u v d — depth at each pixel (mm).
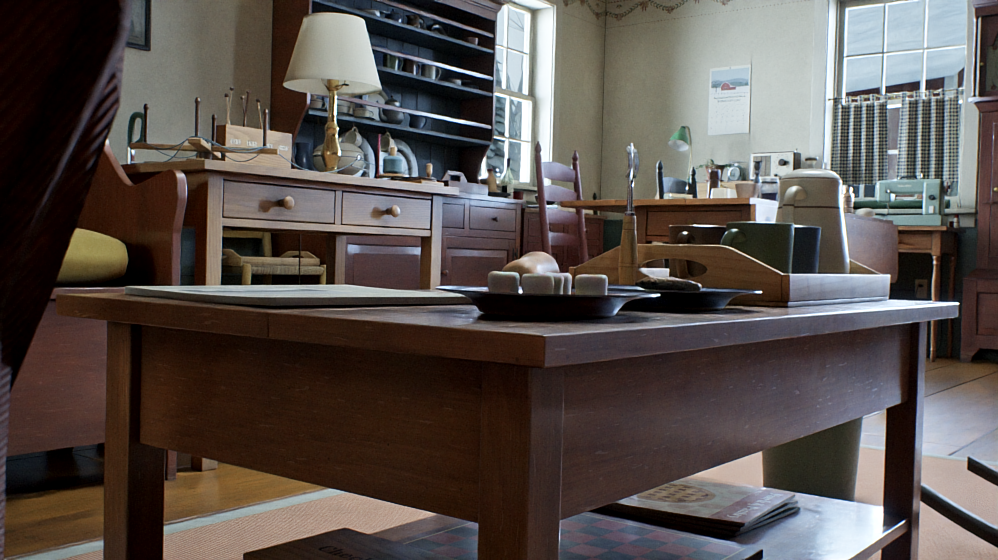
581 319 810
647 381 838
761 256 1231
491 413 703
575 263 6410
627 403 812
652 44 7159
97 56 160
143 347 987
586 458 765
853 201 6228
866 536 1362
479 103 5989
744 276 1182
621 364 802
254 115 4870
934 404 3805
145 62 4388
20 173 169
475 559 1164
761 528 1389
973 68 5583
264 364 873
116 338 995
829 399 1198
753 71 6689
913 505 1470
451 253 5358
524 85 6952
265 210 2425
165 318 884
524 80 7007
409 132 5430
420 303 958
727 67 6798
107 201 2345
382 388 785
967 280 5598
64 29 157
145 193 2249
